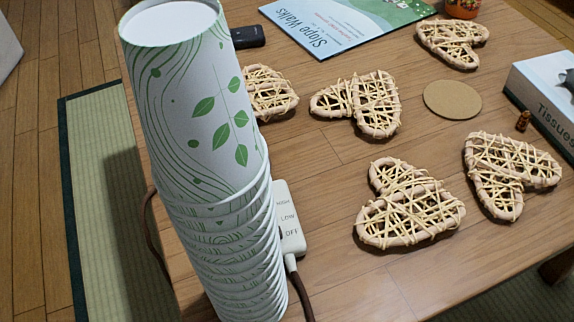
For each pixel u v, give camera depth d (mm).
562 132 572
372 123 631
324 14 811
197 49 204
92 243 988
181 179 258
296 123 638
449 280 474
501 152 579
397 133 618
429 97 656
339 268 490
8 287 922
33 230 1020
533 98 609
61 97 1343
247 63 734
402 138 611
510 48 740
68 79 1402
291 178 574
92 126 1242
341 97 670
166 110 222
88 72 1419
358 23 788
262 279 372
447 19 803
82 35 1574
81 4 1734
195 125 230
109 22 1620
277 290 406
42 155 1182
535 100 606
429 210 534
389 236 513
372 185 562
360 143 608
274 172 582
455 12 800
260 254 337
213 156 248
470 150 568
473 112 633
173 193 272
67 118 1271
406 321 447
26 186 1111
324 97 646
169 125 229
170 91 214
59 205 1067
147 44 207
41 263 961
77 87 1370
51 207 1063
